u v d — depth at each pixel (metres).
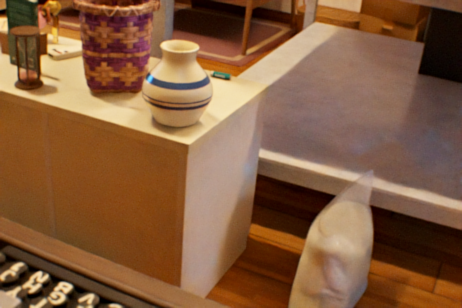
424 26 3.286
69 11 3.607
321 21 3.321
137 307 0.367
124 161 1.190
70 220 1.335
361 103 2.020
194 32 3.394
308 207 1.838
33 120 1.254
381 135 1.801
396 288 1.522
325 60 2.406
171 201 1.181
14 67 1.384
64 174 1.281
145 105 1.245
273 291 1.474
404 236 1.739
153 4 1.207
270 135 1.733
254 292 1.465
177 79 1.106
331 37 2.721
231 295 1.448
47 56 1.469
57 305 0.337
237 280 1.501
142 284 0.451
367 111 1.961
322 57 2.438
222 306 0.438
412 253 1.666
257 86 1.398
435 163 1.664
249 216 1.572
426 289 1.527
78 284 0.381
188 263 1.273
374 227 1.769
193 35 3.339
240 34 3.433
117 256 1.317
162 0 1.528
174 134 1.134
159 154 1.144
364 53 2.544
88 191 1.270
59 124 1.226
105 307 0.353
